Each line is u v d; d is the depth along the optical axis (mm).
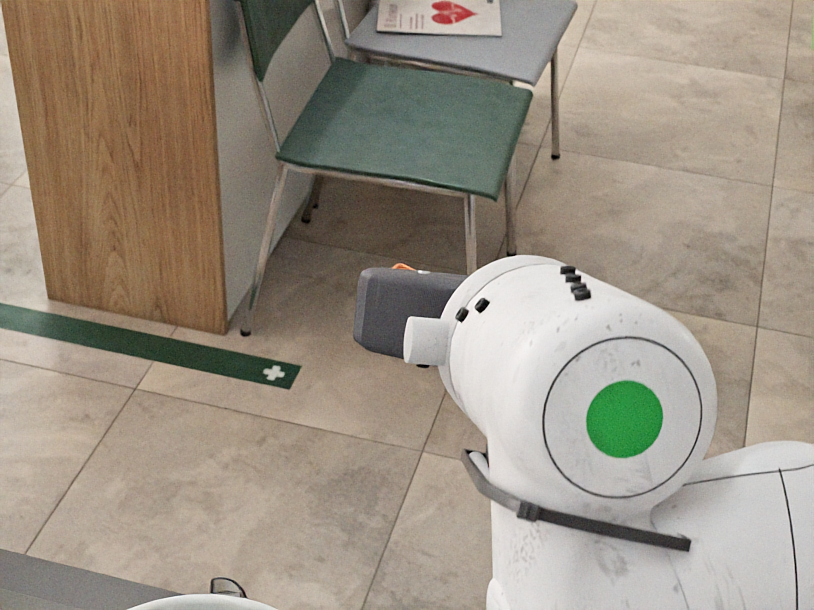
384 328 600
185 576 2331
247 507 2465
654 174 3431
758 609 452
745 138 3591
